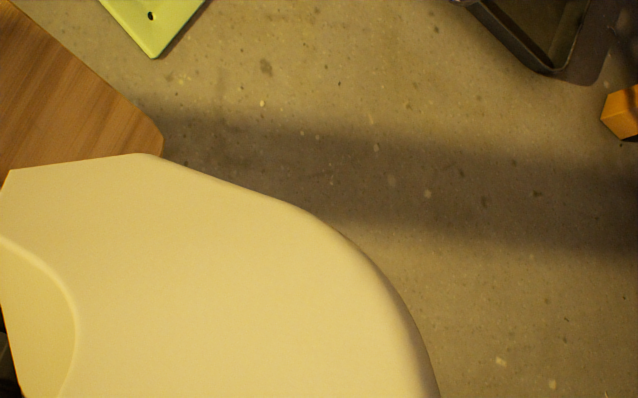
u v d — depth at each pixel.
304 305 0.122
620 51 1.894
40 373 0.147
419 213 1.629
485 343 1.648
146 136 0.434
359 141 1.599
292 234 0.135
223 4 1.528
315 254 0.130
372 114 1.618
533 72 1.787
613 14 1.902
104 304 0.125
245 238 0.136
